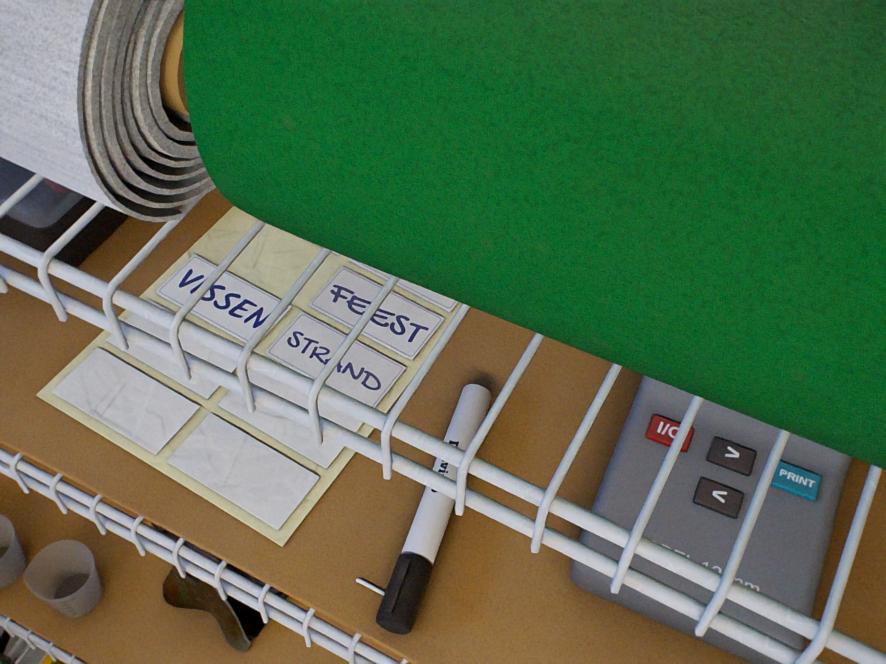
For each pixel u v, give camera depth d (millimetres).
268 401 341
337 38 245
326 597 508
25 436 560
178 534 528
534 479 547
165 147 323
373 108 248
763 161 218
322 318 607
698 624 299
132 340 357
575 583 507
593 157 231
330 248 309
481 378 585
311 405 318
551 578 515
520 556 521
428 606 505
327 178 268
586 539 494
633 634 499
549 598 509
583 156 232
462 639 496
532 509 537
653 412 531
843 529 533
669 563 287
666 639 498
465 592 510
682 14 220
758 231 223
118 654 995
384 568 517
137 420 562
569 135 231
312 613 508
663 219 231
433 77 239
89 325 604
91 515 547
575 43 226
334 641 525
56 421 565
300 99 256
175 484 543
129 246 640
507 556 521
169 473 545
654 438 521
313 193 276
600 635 498
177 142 331
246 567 516
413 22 238
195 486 541
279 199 287
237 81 262
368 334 599
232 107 267
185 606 1014
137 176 319
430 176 251
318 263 344
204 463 547
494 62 233
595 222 238
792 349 236
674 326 248
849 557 284
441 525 516
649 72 222
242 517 531
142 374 580
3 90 293
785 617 278
